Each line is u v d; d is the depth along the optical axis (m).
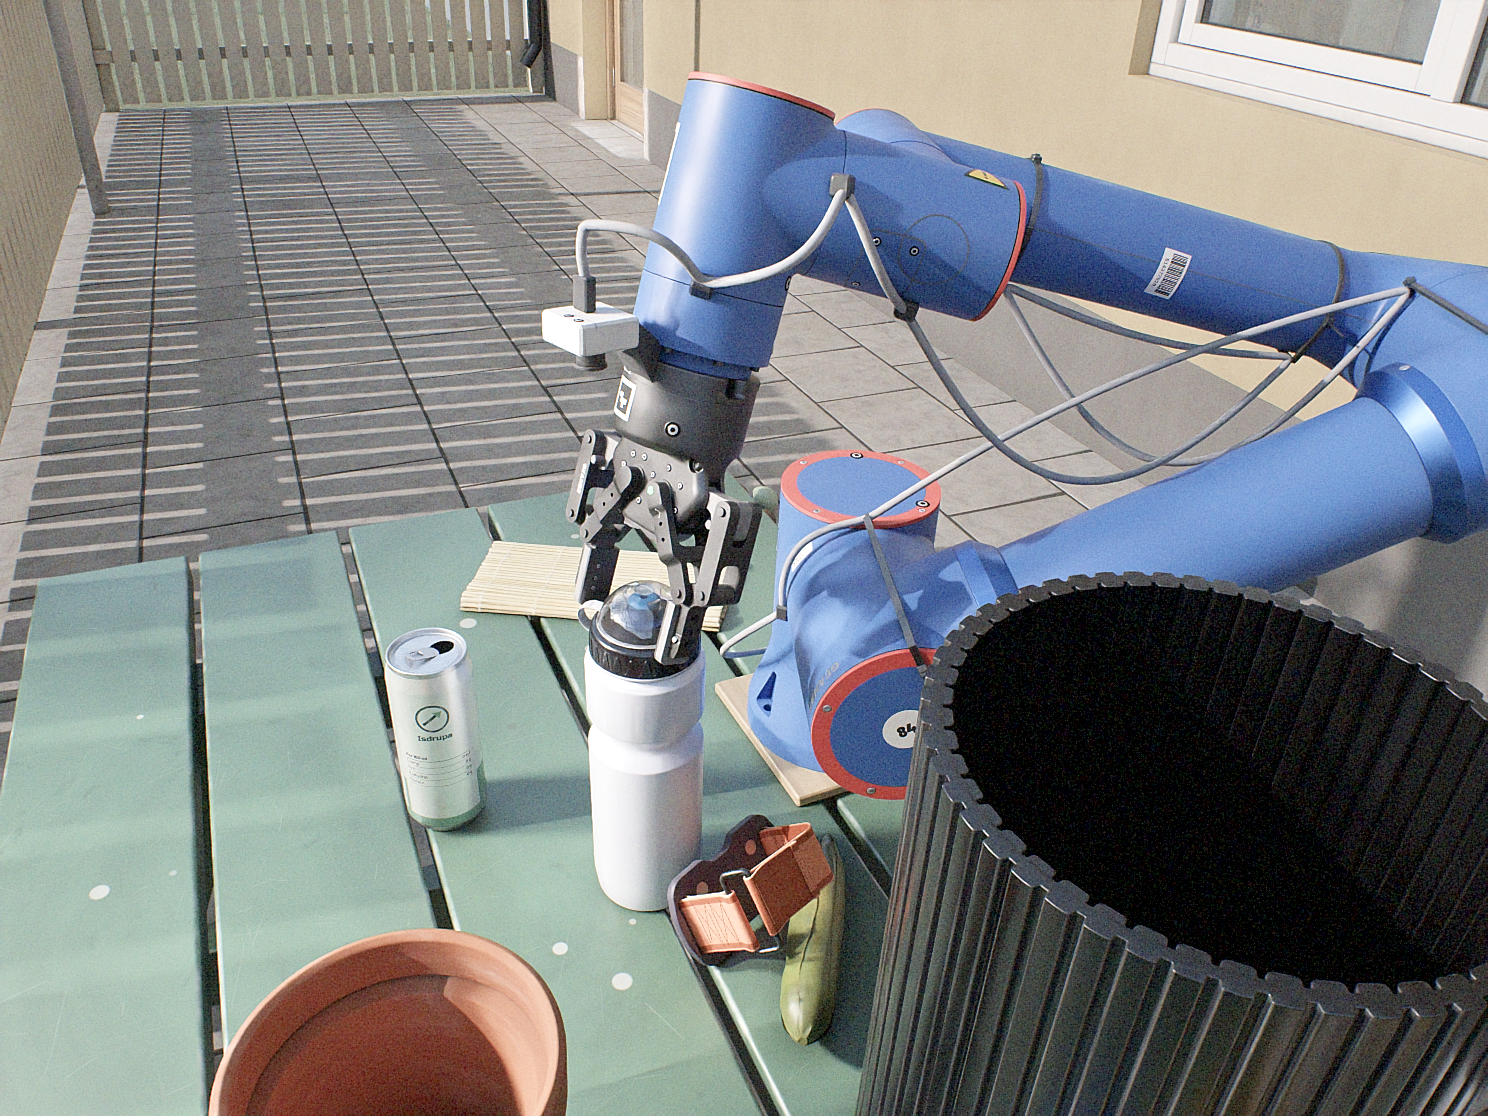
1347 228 2.228
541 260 4.346
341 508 2.641
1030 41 2.997
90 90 5.977
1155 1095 0.366
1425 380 0.637
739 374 0.605
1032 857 0.377
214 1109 0.471
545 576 1.086
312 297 3.895
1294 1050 0.342
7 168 3.420
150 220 4.648
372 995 0.560
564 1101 0.504
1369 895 0.523
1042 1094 0.397
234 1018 0.667
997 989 0.396
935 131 3.480
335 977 0.545
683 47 5.201
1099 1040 0.368
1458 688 0.468
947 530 2.667
